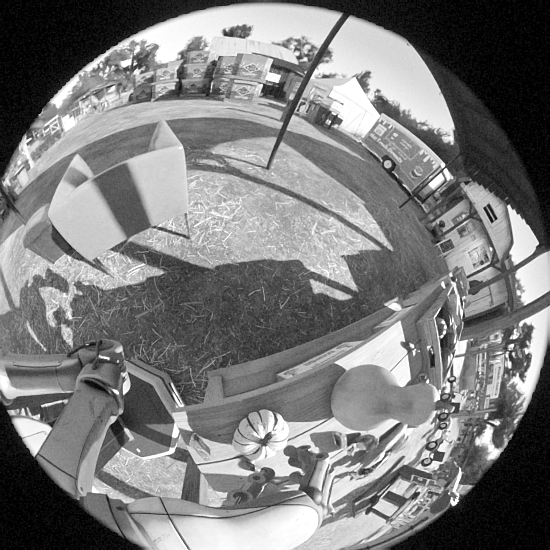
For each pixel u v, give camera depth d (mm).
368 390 226
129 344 756
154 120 1725
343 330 957
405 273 1863
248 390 698
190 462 532
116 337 735
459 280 1130
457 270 1395
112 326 745
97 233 484
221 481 183
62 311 583
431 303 641
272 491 160
